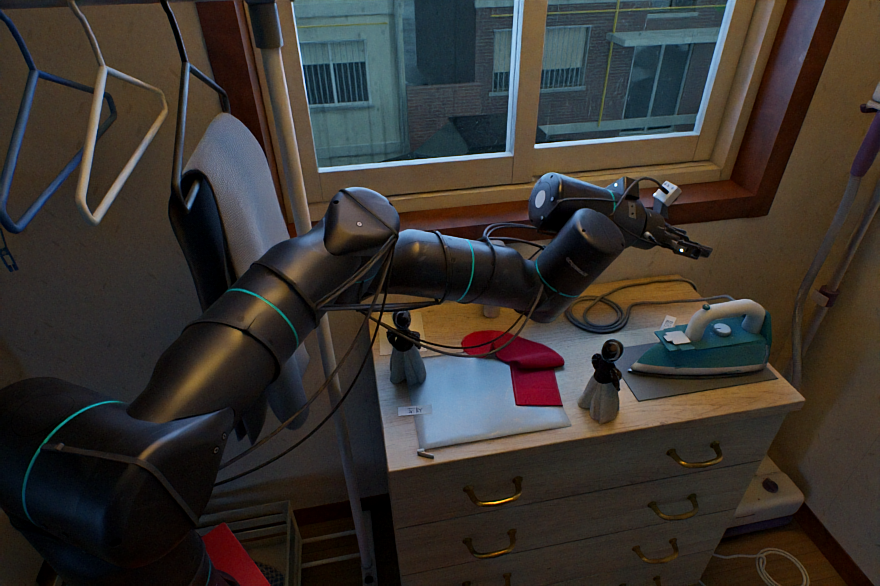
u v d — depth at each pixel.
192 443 0.471
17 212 0.976
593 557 1.262
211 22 0.861
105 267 1.071
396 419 0.989
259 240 0.824
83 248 1.040
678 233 1.002
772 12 1.133
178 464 0.459
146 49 0.870
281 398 0.897
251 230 0.789
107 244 1.045
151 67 0.886
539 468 1.011
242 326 0.550
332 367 1.020
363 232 0.677
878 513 1.405
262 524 1.515
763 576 1.545
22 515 0.451
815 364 1.542
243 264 0.759
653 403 1.015
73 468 0.428
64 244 1.028
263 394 1.032
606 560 1.284
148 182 0.993
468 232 1.184
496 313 1.224
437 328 1.203
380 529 1.672
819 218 1.376
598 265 0.854
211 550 0.806
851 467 1.468
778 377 1.068
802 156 1.253
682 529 1.269
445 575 1.173
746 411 1.002
